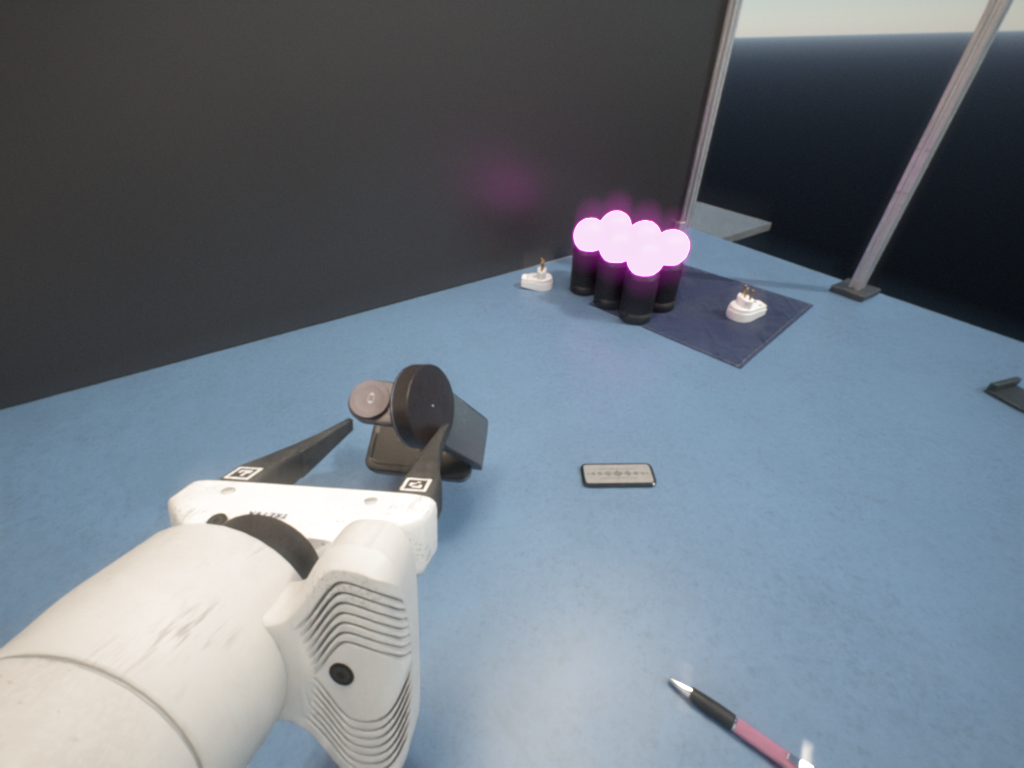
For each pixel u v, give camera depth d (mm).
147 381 673
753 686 341
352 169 697
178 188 600
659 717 327
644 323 768
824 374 648
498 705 335
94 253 591
